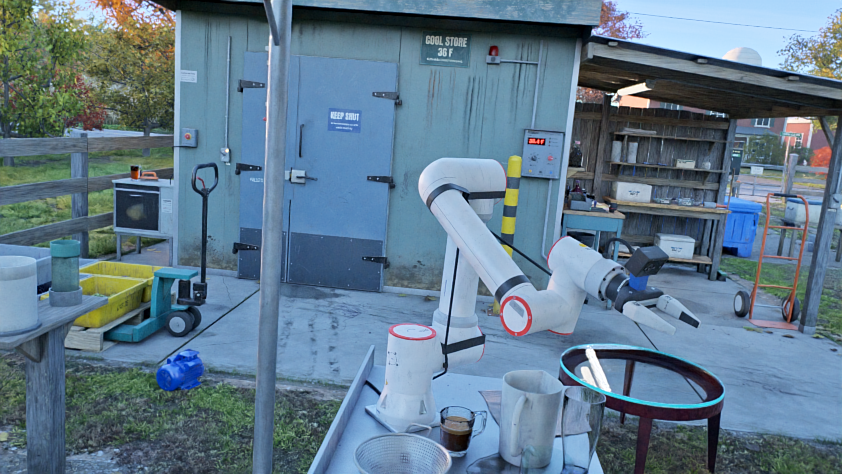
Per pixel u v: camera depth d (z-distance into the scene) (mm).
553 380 1458
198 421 3238
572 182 8207
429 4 5037
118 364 3888
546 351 4719
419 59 5642
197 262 6126
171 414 3284
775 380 4516
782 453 3420
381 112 5661
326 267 5931
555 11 4963
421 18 5595
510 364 4398
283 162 1914
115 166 14064
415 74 5666
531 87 5596
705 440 3465
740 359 4902
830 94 5056
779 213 16706
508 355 4570
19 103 13043
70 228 5902
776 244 11113
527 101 5617
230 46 5772
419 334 1532
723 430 3654
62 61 13645
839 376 4710
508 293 1267
